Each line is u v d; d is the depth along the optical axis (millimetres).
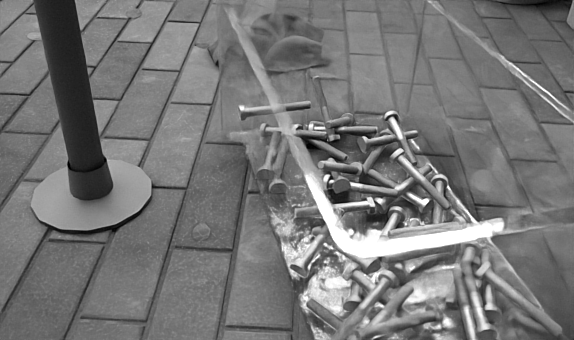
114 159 789
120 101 920
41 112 878
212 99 928
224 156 803
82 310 589
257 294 608
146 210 708
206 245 664
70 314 578
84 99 635
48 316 575
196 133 847
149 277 622
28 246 652
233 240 673
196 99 925
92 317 580
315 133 807
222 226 690
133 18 1176
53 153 796
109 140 825
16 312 578
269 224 695
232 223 695
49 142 817
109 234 677
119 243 661
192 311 587
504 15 1258
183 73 995
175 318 579
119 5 1226
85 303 596
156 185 750
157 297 606
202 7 1234
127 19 1177
